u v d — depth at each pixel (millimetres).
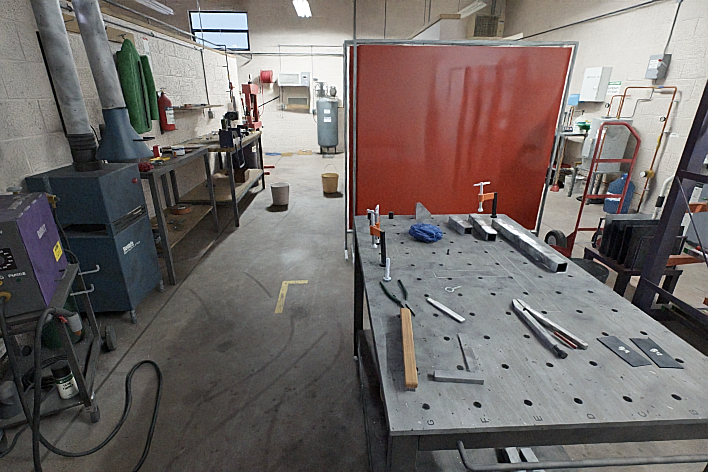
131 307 2326
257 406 1755
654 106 4448
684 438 698
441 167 3108
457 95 2896
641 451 1543
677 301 2093
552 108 2970
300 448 1549
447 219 1728
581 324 947
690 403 706
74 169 2151
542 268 1249
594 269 2668
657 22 4391
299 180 6259
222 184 4632
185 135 4329
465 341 875
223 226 4101
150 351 2123
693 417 676
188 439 1586
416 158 3068
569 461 633
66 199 2046
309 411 1728
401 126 2964
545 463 629
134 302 2353
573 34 5920
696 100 3934
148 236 2542
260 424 1660
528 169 3153
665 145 4309
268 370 1982
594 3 5437
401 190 3166
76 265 1788
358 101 2876
